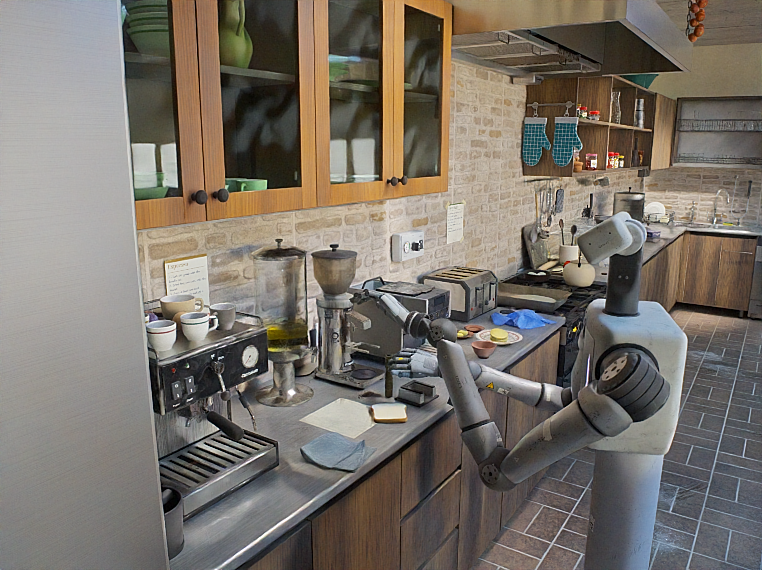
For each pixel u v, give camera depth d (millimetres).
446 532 2081
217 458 1412
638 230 1254
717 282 6154
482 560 2513
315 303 2271
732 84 6261
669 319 1288
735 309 6484
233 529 1266
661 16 2353
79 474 816
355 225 2420
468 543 2266
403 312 1448
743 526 2714
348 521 1548
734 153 6352
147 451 907
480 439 1312
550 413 2948
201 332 1320
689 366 4771
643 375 1099
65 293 770
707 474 3167
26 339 735
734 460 3307
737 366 4764
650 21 2195
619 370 1122
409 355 1850
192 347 1284
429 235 2922
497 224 3604
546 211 4310
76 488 815
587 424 1159
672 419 1231
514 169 3724
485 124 3292
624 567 1391
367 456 1569
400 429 1730
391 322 2193
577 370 1686
